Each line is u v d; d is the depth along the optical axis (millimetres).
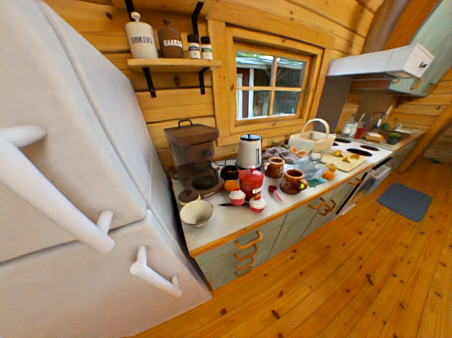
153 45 412
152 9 405
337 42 817
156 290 394
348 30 798
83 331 361
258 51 701
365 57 681
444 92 1439
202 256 454
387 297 739
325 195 701
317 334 641
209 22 497
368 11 776
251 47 675
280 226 636
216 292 889
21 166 79
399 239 1083
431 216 1255
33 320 234
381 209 1435
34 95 93
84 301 273
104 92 193
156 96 590
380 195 1643
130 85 458
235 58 676
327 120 1248
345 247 1099
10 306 191
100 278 252
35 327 249
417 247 992
